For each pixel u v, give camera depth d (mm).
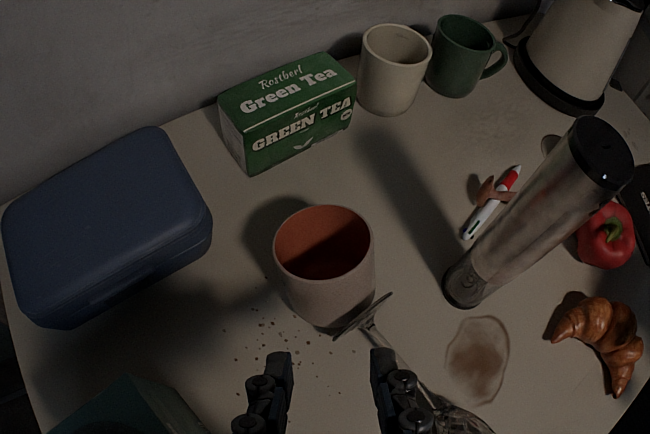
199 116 482
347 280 299
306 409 333
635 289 412
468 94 532
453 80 499
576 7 439
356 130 489
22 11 259
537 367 362
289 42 494
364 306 342
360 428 327
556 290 406
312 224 363
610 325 343
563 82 520
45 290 286
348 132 486
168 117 486
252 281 388
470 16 636
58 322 303
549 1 716
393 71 429
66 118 388
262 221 420
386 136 489
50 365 319
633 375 355
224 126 420
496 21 657
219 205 425
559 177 210
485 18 663
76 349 332
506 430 328
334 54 557
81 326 345
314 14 474
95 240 314
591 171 186
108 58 365
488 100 542
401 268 407
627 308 347
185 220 333
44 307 282
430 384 351
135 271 325
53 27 295
